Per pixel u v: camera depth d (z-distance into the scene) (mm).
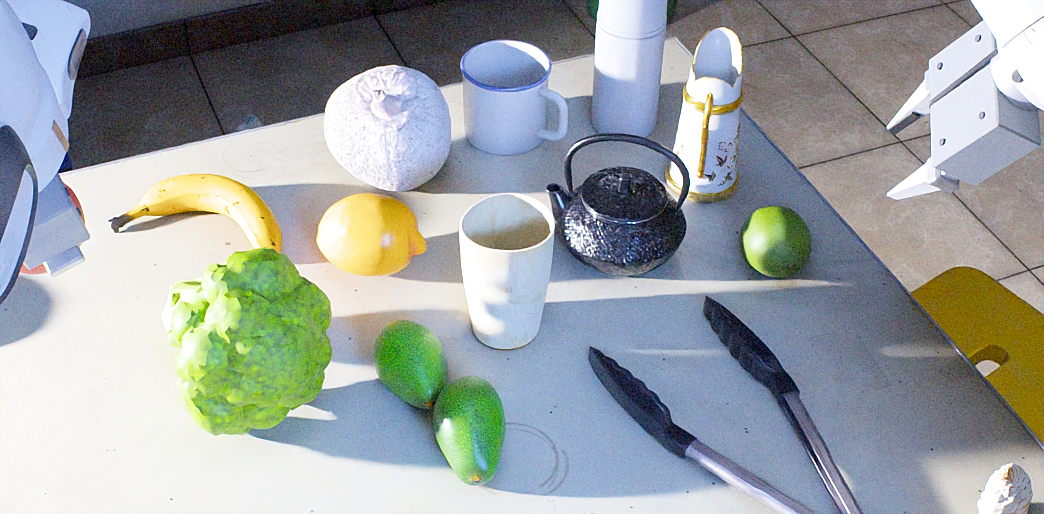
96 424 1138
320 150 1422
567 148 1434
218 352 1059
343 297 1260
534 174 1400
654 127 1456
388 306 1253
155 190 1327
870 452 1137
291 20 2931
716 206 1370
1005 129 1005
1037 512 1092
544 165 1412
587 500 1095
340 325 1234
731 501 1097
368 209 1243
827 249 1326
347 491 1095
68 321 1228
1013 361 1632
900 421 1163
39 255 865
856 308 1266
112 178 1381
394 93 1306
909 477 1118
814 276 1297
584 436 1144
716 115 1318
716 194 1370
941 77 1084
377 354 1152
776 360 1186
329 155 1416
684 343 1227
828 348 1227
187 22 2834
